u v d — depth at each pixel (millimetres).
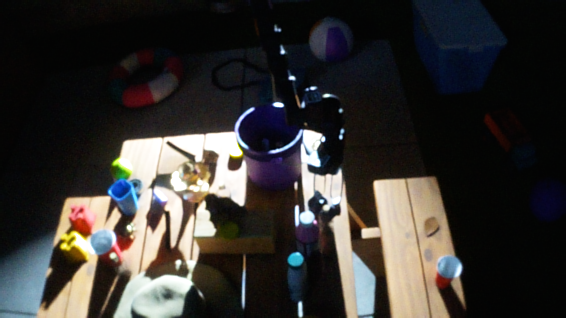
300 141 1321
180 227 1366
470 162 2355
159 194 1424
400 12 3303
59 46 3479
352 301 1170
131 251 1323
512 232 2058
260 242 1238
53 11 3435
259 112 1409
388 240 1618
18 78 2822
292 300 1185
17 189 2516
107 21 3550
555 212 1929
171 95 2902
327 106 1046
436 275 1455
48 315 1516
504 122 2376
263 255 1284
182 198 1434
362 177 2361
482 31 2414
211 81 2950
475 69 2525
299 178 1445
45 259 2189
